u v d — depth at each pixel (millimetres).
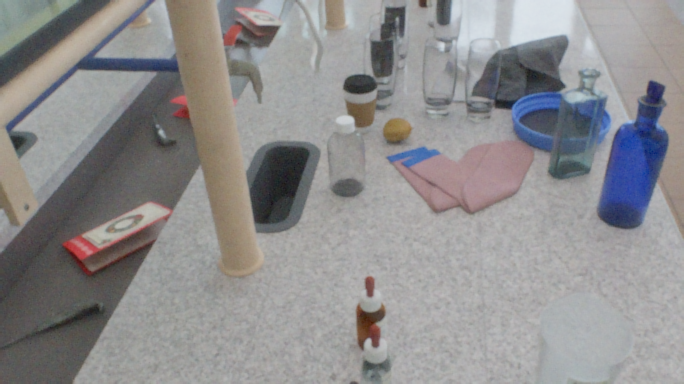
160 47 1606
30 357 925
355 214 1005
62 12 440
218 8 1959
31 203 827
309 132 1222
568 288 851
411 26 1642
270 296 865
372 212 1007
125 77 1468
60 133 1265
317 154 1151
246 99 1348
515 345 777
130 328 829
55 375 896
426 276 883
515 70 1329
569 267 884
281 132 1228
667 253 898
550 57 1339
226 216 841
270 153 1181
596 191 1025
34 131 1277
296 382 747
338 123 979
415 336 796
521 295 845
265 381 750
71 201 1208
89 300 983
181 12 671
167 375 764
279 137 1212
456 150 1145
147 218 1132
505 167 1083
